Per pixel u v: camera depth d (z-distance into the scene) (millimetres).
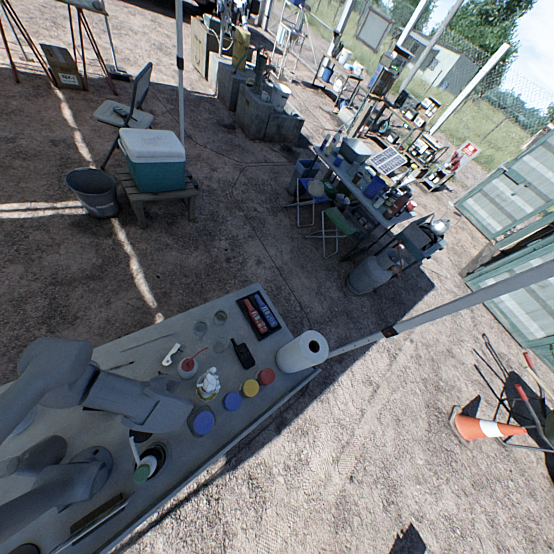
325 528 1242
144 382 467
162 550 997
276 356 857
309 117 4661
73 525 486
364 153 2476
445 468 1681
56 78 2293
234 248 2067
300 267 2246
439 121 4773
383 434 1645
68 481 418
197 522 1080
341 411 1623
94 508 516
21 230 1486
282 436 1403
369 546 1271
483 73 4069
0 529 264
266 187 2767
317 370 845
